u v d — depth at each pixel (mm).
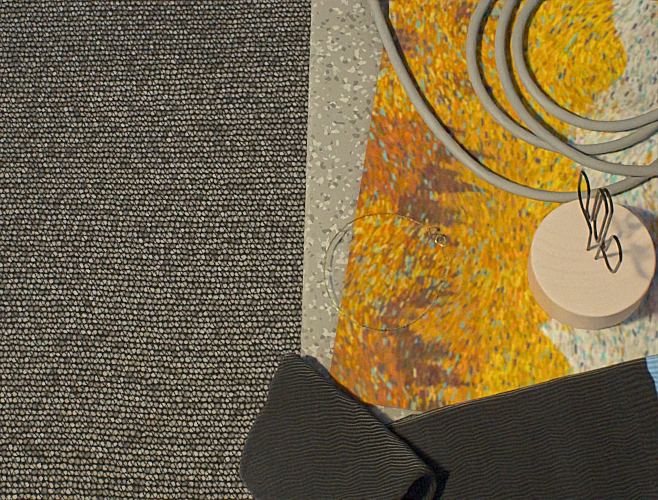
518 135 729
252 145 1744
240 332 1665
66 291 1695
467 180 728
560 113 731
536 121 726
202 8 1813
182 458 1618
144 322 1676
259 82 1772
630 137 724
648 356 689
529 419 681
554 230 691
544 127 725
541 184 724
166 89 1777
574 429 676
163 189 1732
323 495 656
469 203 723
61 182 1743
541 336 698
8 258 1714
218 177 1733
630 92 739
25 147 1762
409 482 654
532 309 703
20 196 1740
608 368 687
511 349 696
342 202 732
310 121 749
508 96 736
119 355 1664
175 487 1608
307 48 1784
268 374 1645
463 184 727
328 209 731
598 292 680
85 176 1744
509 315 702
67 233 1720
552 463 675
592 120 729
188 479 1610
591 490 669
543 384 686
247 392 1640
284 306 1672
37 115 1776
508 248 714
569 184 723
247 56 1786
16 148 1762
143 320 1677
